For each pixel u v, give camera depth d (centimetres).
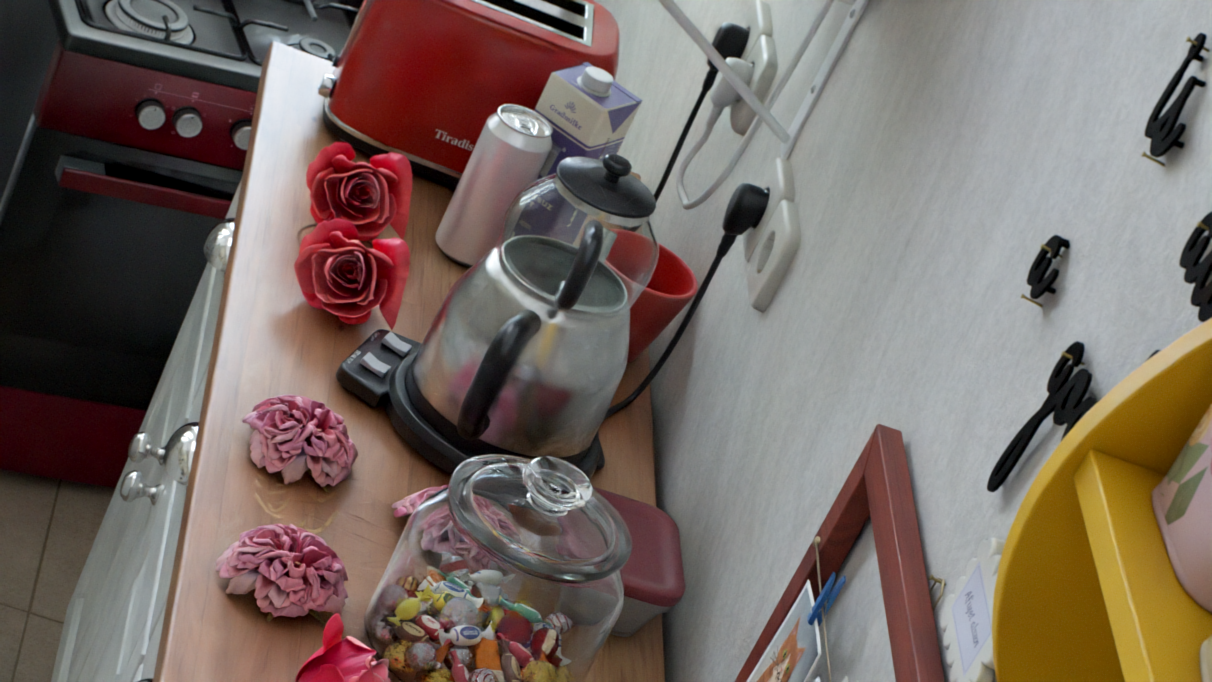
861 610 221.9
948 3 250.7
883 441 222.4
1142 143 199.2
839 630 225.1
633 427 291.1
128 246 378.0
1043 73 222.5
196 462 259.3
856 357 243.0
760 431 262.2
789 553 242.9
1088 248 202.3
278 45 325.4
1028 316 208.9
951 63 244.6
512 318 261.2
